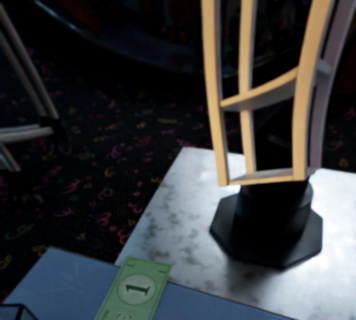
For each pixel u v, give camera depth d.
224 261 0.468
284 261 0.456
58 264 0.370
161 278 0.355
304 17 2.770
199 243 0.491
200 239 0.496
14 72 2.799
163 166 2.094
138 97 2.789
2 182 2.004
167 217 0.527
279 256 0.461
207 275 0.453
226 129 2.424
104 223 1.753
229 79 2.663
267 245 0.475
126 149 2.243
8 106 2.532
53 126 2.037
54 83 2.821
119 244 1.654
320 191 0.573
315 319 0.407
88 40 2.860
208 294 0.348
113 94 2.809
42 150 2.247
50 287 0.350
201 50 2.868
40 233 1.714
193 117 2.556
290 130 0.371
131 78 2.904
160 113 2.605
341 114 2.534
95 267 0.367
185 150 0.658
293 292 0.434
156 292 0.344
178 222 0.520
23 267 1.565
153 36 2.972
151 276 0.356
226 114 2.590
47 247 1.647
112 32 2.940
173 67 2.706
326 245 0.488
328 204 0.550
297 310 0.416
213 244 0.489
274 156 0.396
